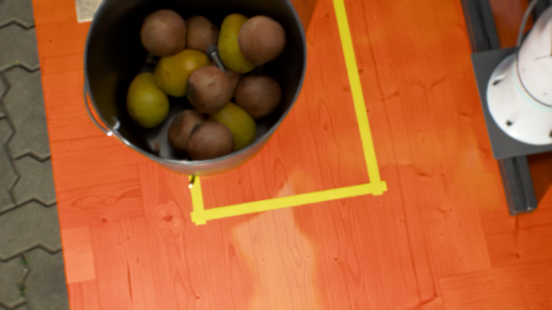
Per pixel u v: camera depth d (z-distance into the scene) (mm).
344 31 1937
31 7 2785
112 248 1836
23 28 2773
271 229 1845
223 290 1819
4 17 2778
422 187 1865
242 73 1857
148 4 1800
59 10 1945
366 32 1937
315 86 1910
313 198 1859
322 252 1836
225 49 1795
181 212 1852
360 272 1827
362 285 1822
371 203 1857
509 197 1829
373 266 1830
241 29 1748
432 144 1884
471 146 1884
